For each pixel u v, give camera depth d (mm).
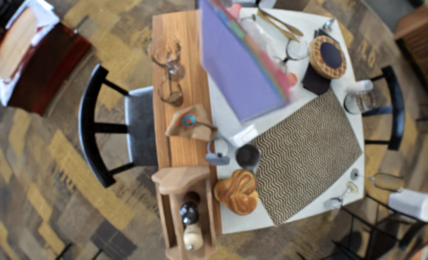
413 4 1289
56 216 1231
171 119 524
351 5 1322
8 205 1228
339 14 1312
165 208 439
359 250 1210
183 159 519
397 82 530
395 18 1328
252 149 487
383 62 1293
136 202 1242
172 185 303
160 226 1234
